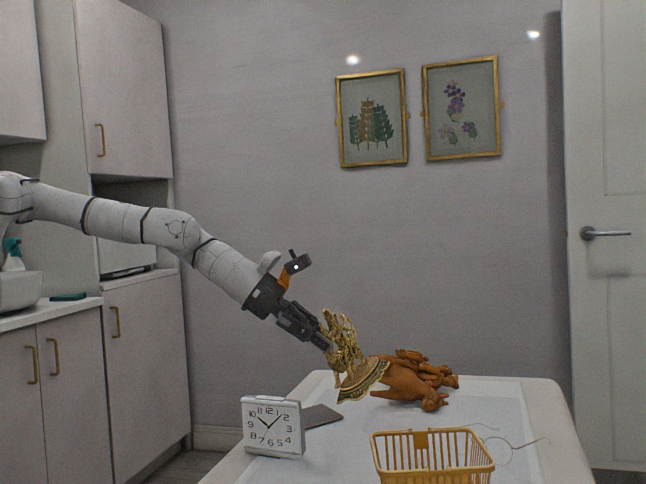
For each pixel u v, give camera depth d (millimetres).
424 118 2338
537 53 2191
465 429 904
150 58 2539
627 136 1919
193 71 2643
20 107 2051
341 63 2427
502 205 2271
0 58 1979
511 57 2220
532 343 2276
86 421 2062
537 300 2258
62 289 2214
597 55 1926
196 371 2760
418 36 2321
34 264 2246
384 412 1206
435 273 2372
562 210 2206
